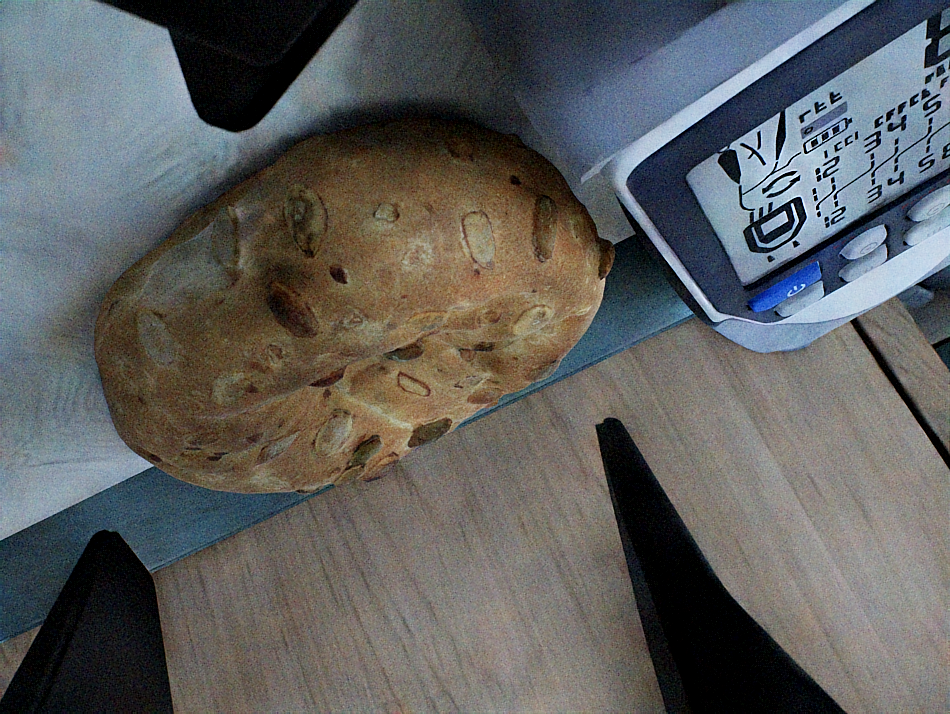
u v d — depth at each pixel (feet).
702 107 0.276
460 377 0.515
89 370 0.477
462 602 0.971
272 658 0.997
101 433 0.547
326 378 0.404
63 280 0.401
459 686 0.939
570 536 0.970
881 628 0.864
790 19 0.242
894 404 0.941
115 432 0.553
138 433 0.413
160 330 0.371
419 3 0.340
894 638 0.858
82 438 0.543
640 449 0.988
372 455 0.525
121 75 0.313
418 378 0.516
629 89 0.246
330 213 0.357
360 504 1.041
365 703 0.955
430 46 0.364
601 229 0.574
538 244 0.389
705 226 0.355
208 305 0.371
